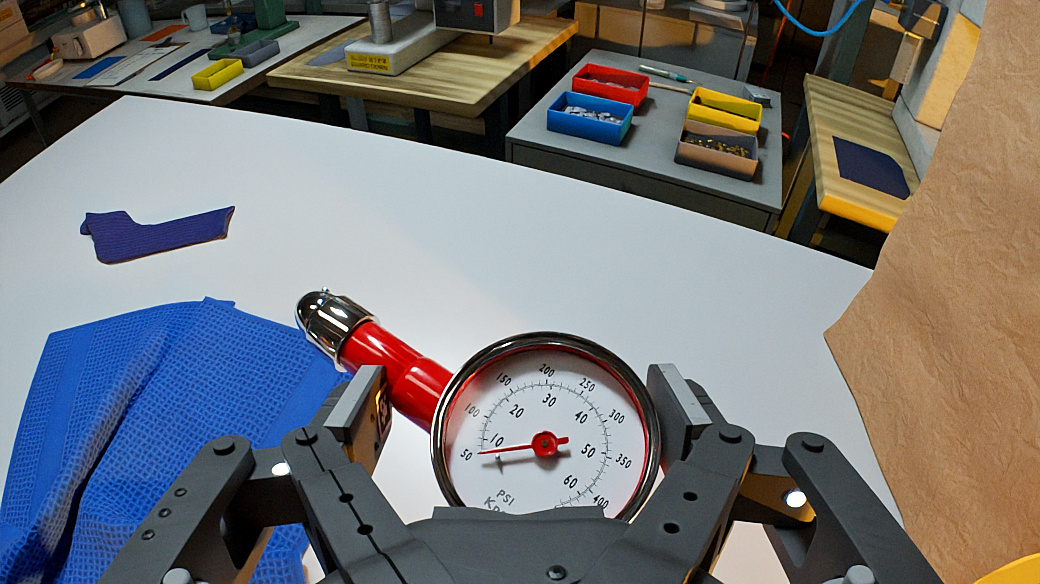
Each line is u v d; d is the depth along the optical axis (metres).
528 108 1.529
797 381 0.379
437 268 0.472
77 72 1.325
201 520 0.076
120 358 0.389
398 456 0.341
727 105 0.865
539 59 0.969
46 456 0.312
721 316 0.429
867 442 0.335
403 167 0.594
